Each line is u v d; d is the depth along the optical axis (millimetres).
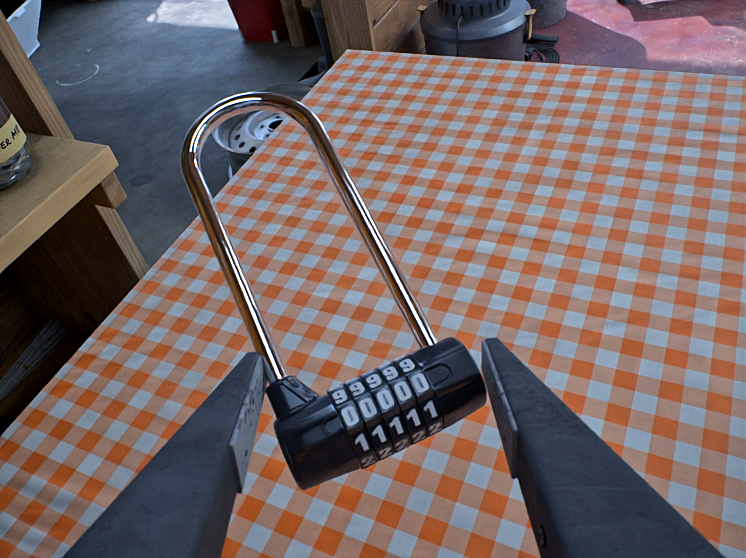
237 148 1993
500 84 786
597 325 508
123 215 2071
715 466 415
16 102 621
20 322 1013
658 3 2525
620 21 2470
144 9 3346
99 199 646
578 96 741
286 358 534
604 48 2345
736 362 466
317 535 424
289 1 2592
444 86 803
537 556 393
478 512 418
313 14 2101
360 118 781
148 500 130
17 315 1005
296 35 2700
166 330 578
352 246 619
